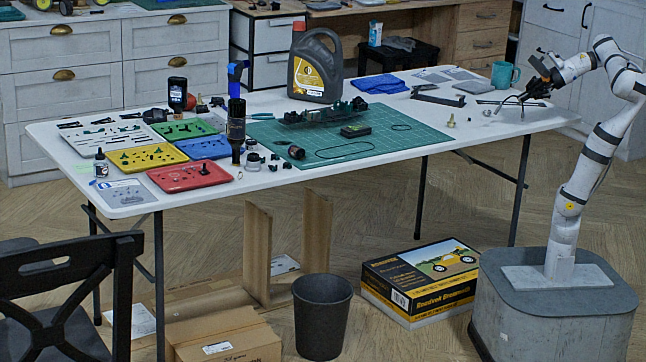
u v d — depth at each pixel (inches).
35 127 113.16
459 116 126.20
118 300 76.46
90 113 167.98
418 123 122.18
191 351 111.95
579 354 115.04
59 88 163.25
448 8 205.57
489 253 126.43
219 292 134.26
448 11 205.74
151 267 141.48
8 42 154.95
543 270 120.78
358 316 131.58
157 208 94.78
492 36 211.09
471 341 126.26
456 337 127.88
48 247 70.79
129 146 108.61
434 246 141.31
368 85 134.64
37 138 109.77
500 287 117.74
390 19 212.72
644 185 183.67
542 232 160.84
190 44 174.39
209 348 112.73
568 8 200.12
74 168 101.96
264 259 128.93
